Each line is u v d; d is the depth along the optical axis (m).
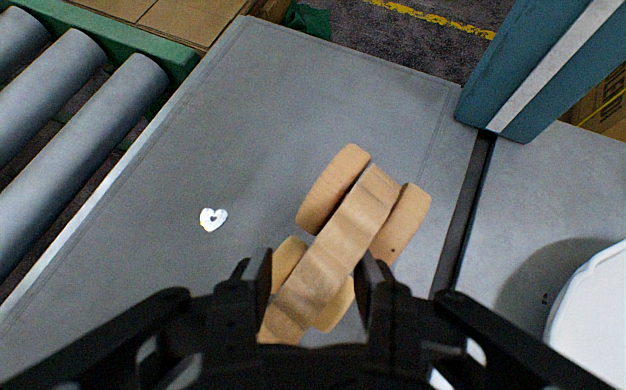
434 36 1.352
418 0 1.444
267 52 0.364
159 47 0.377
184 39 1.063
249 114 0.328
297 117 0.327
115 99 0.343
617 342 0.233
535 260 0.268
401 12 1.412
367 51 1.317
